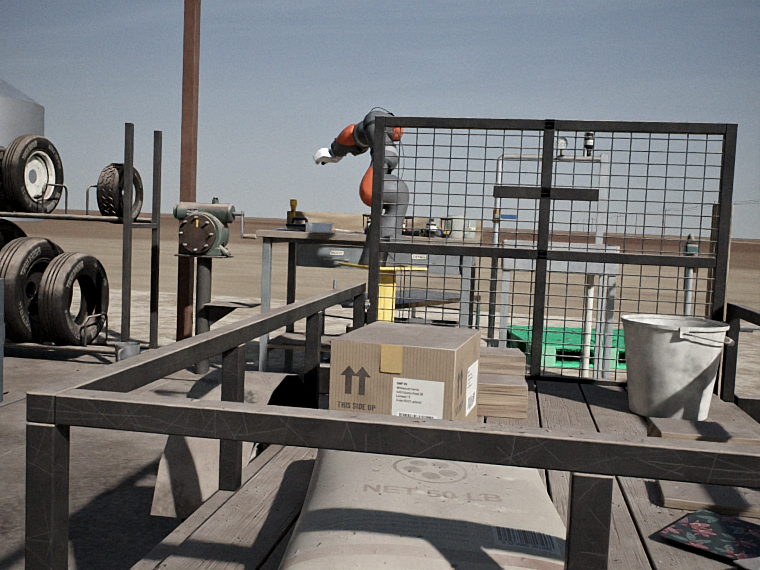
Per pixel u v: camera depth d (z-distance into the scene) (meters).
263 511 1.343
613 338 6.127
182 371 4.810
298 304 1.896
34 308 5.135
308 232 4.363
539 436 0.788
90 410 0.867
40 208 5.025
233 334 1.430
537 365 2.619
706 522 1.345
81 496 2.668
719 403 2.372
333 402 1.739
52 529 0.886
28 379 4.446
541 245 2.591
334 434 0.822
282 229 4.460
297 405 2.195
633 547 1.257
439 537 0.975
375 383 1.712
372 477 1.151
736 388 5.092
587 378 2.603
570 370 5.488
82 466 2.980
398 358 1.692
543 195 2.580
